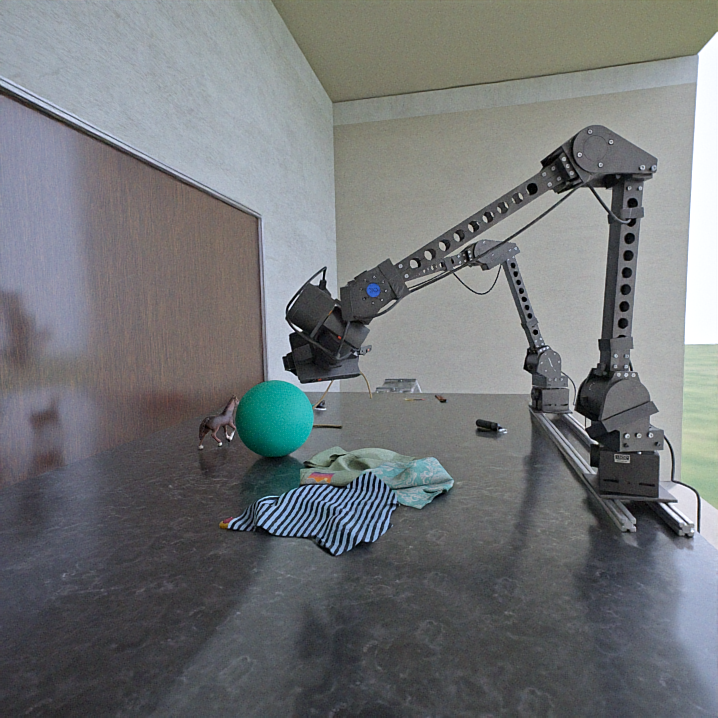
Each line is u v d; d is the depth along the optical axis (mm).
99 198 1198
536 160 3312
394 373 3642
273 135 2456
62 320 1086
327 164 3431
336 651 460
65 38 1188
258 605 536
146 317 1369
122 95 1376
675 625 493
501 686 414
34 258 1018
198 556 651
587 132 722
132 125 1415
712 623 496
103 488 933
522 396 1903
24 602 558
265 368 2170
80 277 1137
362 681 422
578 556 631
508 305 3429
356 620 505
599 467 795
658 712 388
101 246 1203
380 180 3542
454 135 3409
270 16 2433
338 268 3664
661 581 572
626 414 758
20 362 985
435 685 416
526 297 1449
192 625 505
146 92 1479
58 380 1075
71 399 1110
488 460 1058
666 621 499
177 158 1632
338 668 438
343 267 3655
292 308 723
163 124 1559
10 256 966
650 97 3143
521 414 1551
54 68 1154
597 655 450
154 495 887
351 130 3556
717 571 594
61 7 1179
